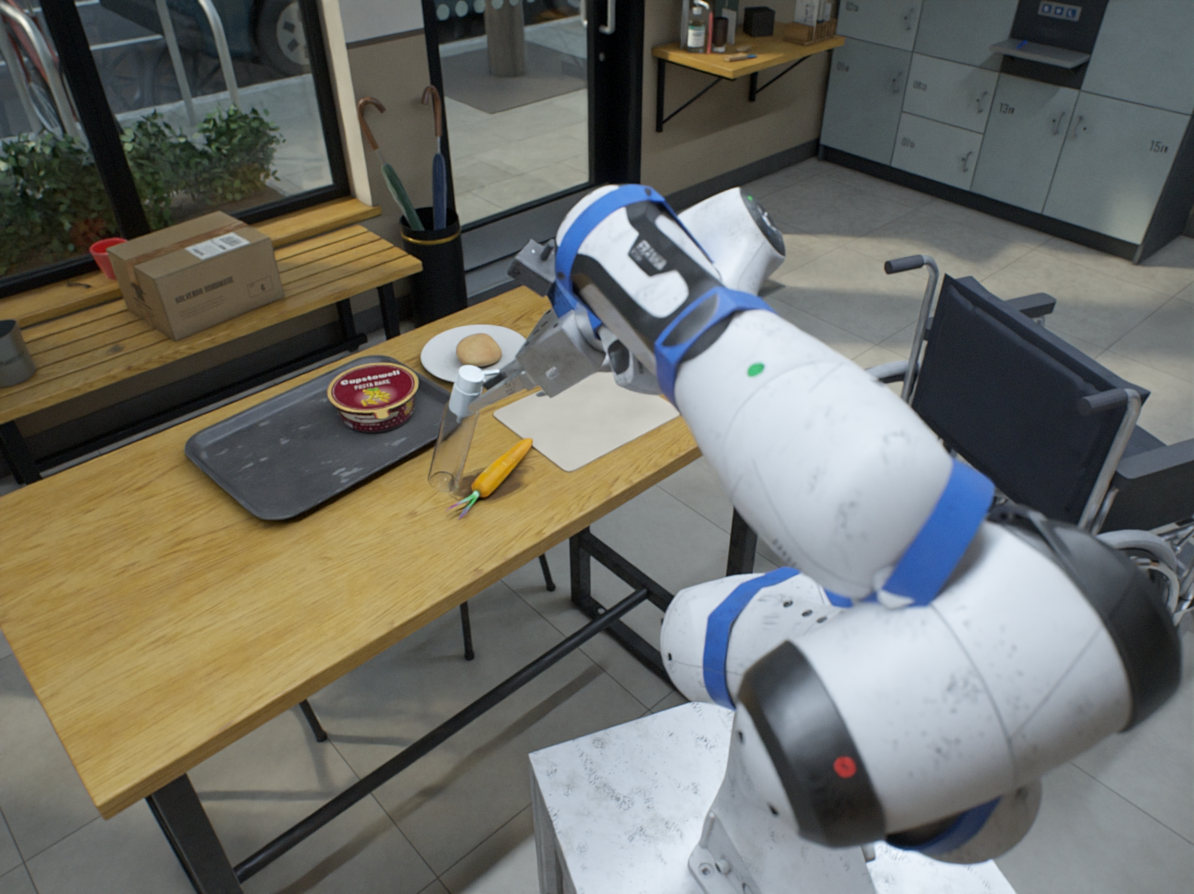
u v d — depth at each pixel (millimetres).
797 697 433
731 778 904
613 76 3989
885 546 442
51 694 1072
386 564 1238
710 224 775
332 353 3197
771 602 724
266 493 1347
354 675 2274
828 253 4110
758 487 487
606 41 3888
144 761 1003
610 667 2294
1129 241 3987
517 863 1899
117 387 2990
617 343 837
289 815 1983
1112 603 428
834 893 878
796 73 4611
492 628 2393
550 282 861
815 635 465
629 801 1038
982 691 417
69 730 1034
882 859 985
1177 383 3294
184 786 1075
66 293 2807
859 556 446
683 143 4283
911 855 989
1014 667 419
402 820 1973
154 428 3076
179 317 2622
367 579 1216
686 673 750
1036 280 3908
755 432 498
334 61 3082
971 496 445
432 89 3177
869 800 419
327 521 1305
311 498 1339
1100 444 1764
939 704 418
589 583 2418
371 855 1912
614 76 3984
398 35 3092
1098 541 453
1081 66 3826
